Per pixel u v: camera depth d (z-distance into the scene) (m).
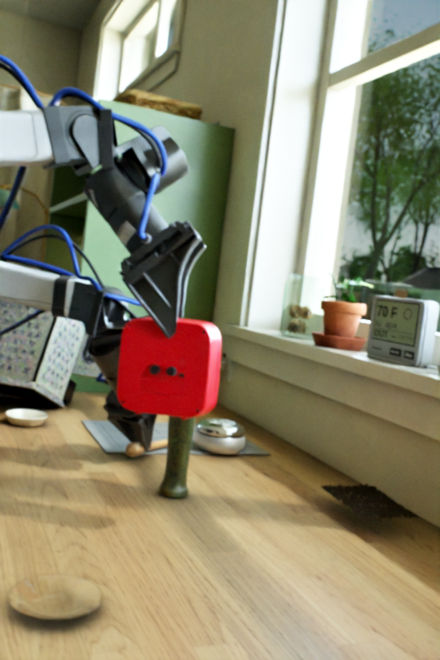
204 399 0.746
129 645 0.525
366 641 0.575
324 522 0.865
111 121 0.729
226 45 1.833
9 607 0.560
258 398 1.453
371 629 0.597
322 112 1.528
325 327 1.233
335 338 1.196
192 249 0.751
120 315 1.005
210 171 1.696
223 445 1.127
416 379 0.935
